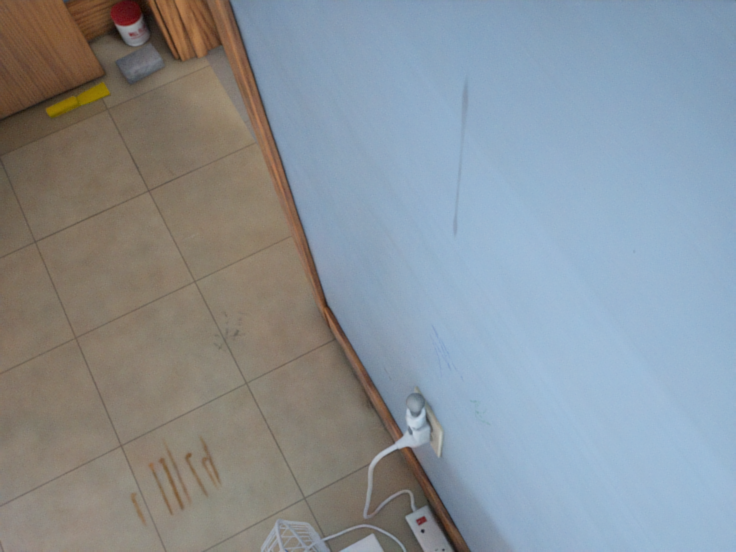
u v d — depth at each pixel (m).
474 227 0.292
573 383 0.276
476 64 0.216
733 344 0.165
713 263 0.157
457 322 0.399
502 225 0.262
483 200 0.268
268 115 0.683
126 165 1.338
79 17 1.397
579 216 0.204
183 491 1.113
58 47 1.323
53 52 1.326
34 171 1.342
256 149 1.338
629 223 0.181
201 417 1.155
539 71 0.184
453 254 0.340
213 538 1.086
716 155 0.139
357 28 0.304
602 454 0.286
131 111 1.383
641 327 0.202
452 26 0.218
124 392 1.176
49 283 1.255
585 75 0.166
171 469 1.127
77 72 1.380
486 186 0.258
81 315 1.230
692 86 0.136
